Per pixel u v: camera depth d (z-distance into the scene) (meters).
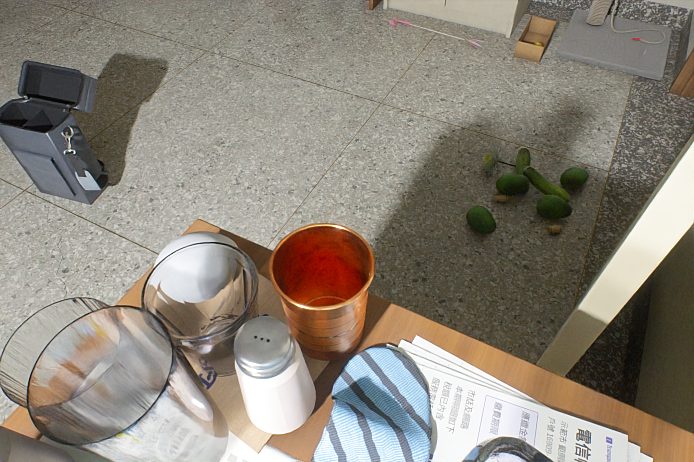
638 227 0.436
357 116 1.803
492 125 1.761
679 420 0.800
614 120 1.772
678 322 0.958
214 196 1.547
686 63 1.780
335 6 2.356
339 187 1.567
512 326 1.242
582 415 0.389
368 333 0.438
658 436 0.379
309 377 0.365
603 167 1.614
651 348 1.044
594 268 1.354
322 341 0.385
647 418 0.387
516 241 1.418
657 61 1.967
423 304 1.286
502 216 1.480
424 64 2.022
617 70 1.974
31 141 1.357
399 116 1.800
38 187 1.545
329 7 2.350
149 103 1.868
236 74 1.989
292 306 0.352
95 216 1.498
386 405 0.390
